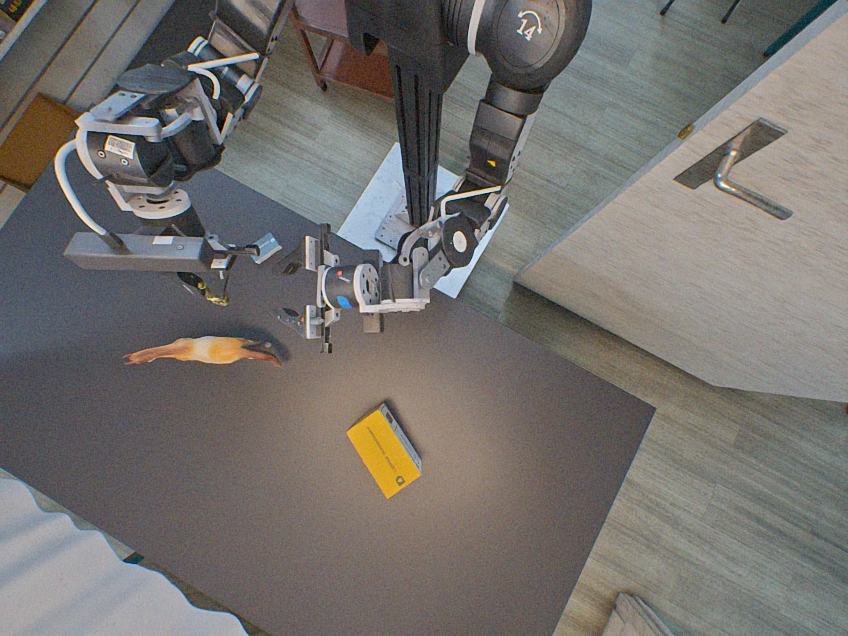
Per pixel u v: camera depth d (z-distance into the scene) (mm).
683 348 1228
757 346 948
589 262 987
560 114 1589
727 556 1373
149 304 707
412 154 638
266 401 686
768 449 1422
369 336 702
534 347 702
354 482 669
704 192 566
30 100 1250
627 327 1315
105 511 660
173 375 690
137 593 595
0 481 653
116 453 672
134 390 686
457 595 647
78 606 541
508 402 689
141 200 350
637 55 1627
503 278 1498
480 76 1609
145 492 664
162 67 350
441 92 413
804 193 482
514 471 673
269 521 660
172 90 325
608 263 938
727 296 802
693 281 815
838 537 1384
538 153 1566
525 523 662
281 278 715
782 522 1389
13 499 634
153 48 1483
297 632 638
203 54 410
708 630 1341
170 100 354
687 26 1647
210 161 402
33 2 984
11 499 631
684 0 1663
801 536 1384
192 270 343
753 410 1440
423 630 640
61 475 667
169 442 675
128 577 618
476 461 675
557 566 654
